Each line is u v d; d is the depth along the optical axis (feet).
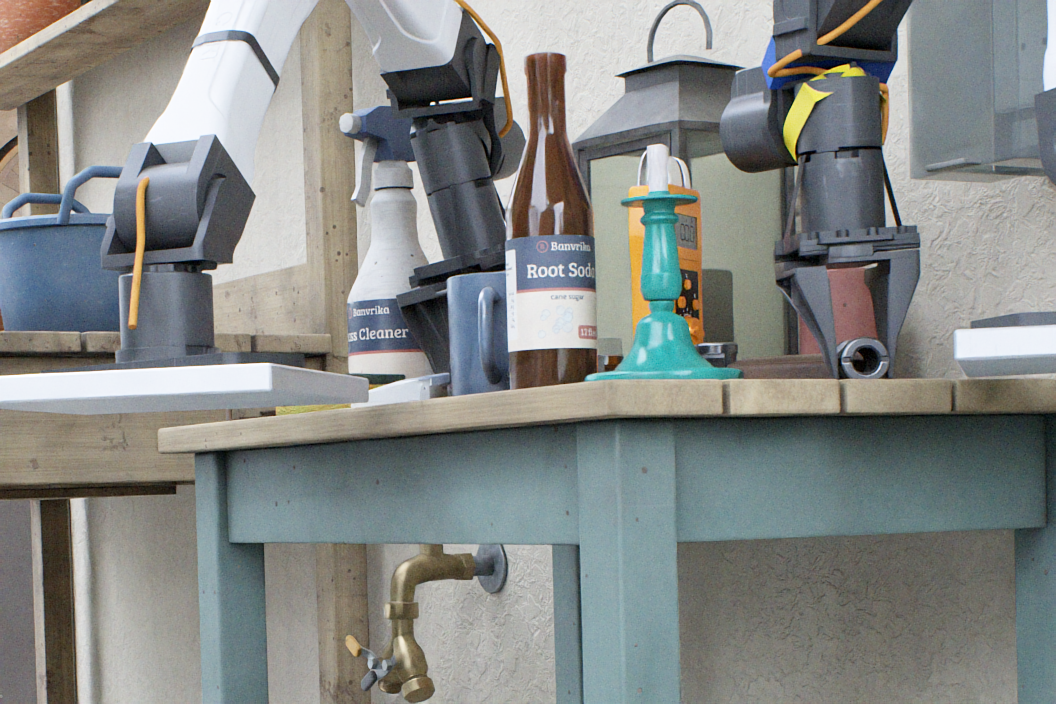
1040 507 5.123
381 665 7.741
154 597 10.694
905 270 5.000
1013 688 5.692
